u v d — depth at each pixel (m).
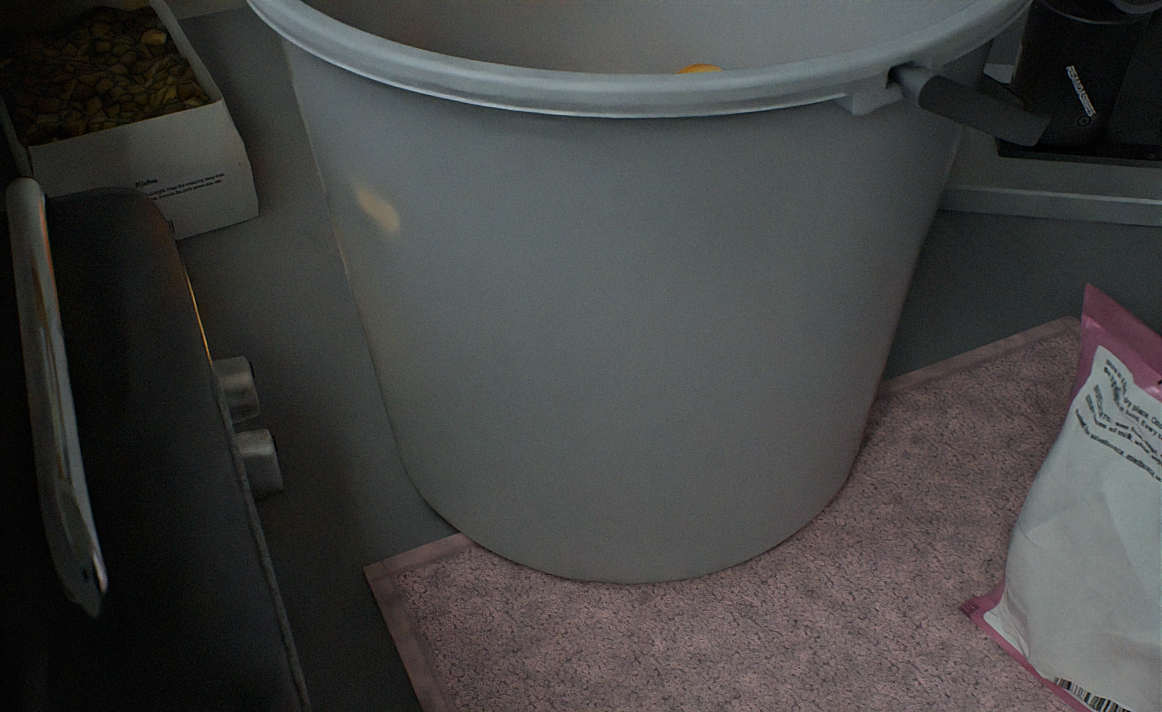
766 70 0.335
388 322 0.460
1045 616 0.461
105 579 0.311
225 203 0.701
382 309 0.458
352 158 0.406
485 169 0.370
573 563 0.503
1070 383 0.609
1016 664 0.489
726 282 0.393
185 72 0.772
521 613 0.508
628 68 0.607
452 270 0.408
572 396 0.431
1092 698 0.467
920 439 0.581
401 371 0.477
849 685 0.483
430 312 0.431
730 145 0.355
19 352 0.399
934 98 0.344
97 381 0.389
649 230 0.374
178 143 0.669
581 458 0.454
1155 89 0.709
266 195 0.735
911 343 0.637
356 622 0.510
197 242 0.701
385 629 0.507
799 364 0.436
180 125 0.665
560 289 0.396
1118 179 0.715
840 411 0.479
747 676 0.485
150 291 0.425
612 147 0.353
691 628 0.502
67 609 0.325
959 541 0.536
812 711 0.474
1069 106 0.714
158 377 0.392
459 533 0.539
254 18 0.900
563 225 0.376
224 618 0.325
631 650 0.494
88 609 0.310
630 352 0.412
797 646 0.496
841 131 0.364
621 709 0.475
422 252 0.411
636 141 0.351
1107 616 0.439
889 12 0.522
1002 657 0.492
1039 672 0.480
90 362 0.395
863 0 0.533
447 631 0.502
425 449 0.504
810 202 0.380
